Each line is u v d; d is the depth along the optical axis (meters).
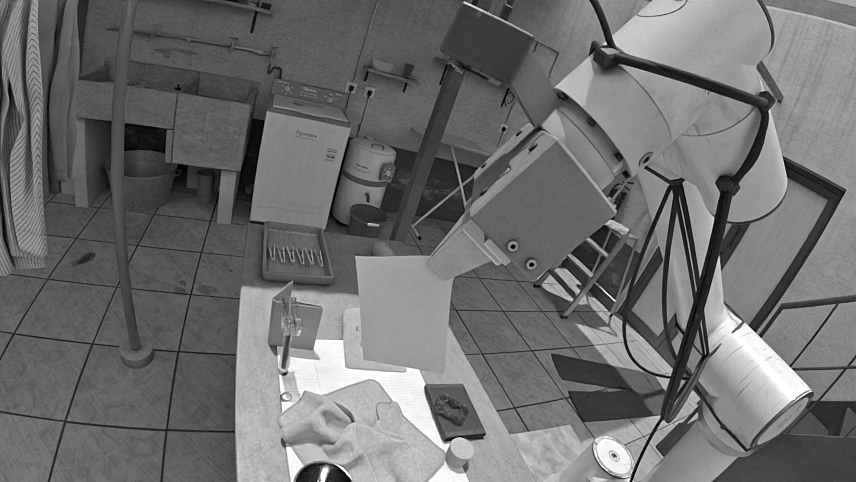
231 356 1.536
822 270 1.726
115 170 0.925
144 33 1.962
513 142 0.272
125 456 0.957
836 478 0.982
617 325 3.129
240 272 2.048
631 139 0.195
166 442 1.078
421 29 2.723
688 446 0.473
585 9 3.049
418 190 1.390
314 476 0.451
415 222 3.394
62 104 0.577
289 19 2.346
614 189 3.224
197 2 2.031
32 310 1.183
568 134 0.209
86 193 1.879
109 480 0.860
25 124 0.448
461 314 2.487
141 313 1.498
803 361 1.763
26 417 0.842
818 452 1.095
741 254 2.377
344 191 2.837
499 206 0.195
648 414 2.142
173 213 2.273
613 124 0.193
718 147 0.211
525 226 0.197
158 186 2.144
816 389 1.647
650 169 0.327
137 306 1.519
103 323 1.347
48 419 0.892
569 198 0.188
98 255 1.658
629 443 1.874
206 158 2.068
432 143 1.305
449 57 0.205
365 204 2.831
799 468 1.154
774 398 0.350
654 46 0.178
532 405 1.939
